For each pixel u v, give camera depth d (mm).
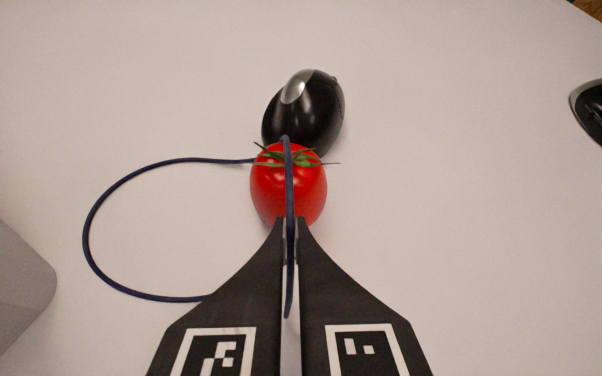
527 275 260
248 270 107
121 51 347
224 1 412
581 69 412
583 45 441
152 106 312
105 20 370
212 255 243
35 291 200
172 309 222
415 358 76
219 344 78
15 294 185
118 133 292
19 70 319
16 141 277
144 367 203
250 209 266
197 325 83
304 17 411
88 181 265
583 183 315
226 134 303
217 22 389
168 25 377
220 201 267
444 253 263
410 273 251
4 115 290
